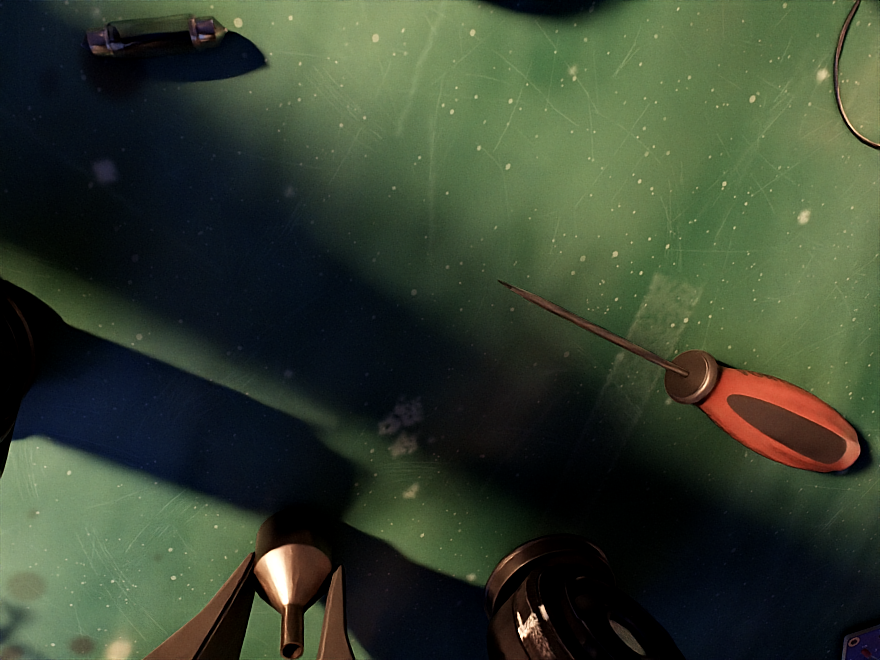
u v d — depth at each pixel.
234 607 0.154
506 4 0.141
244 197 0.147
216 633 0.142
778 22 0.152
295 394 0.168
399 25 0.139
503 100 0.148
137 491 0.170
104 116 0.135
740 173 0.166
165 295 0.152
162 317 0.154
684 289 0.176
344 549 0.190
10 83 0.130
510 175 0.155
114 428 0.163
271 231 0.151
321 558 0.166
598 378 0.182
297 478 0.177
